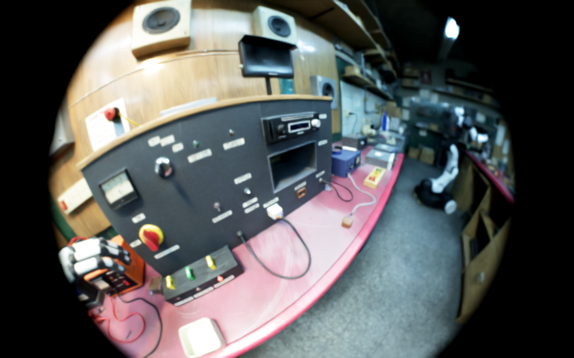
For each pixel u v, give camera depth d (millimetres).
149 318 121
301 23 537
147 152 159
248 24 393
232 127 250
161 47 226
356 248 299
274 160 533
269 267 293
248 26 399
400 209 1340
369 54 1060
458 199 904
